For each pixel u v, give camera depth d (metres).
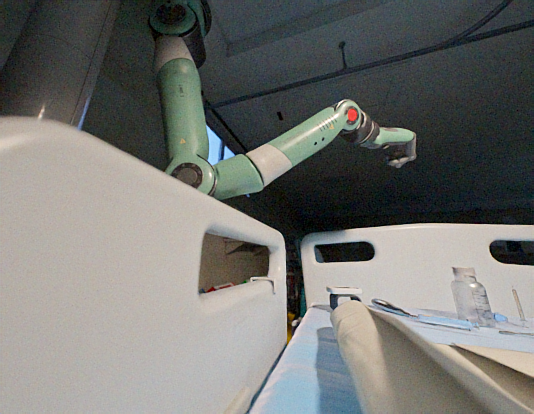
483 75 1.737
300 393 0.234
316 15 1.436
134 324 0.146
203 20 0.576
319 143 0.443
